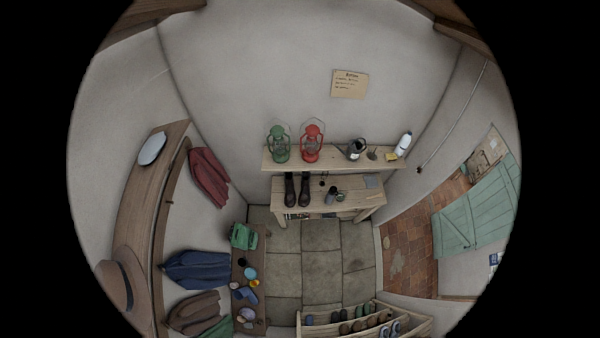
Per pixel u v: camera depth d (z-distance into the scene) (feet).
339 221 6.730
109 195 0.721
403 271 4.691
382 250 5.630
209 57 1.808
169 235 1.921
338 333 2.362
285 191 4.627
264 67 2.140
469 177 6.931
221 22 1.310
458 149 1.794
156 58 1.264
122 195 0.969
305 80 2.372
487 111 0.730
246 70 2.154
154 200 1.015
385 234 6.070
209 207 3.721
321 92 2.569
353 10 1.178
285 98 2.693
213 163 3.575
